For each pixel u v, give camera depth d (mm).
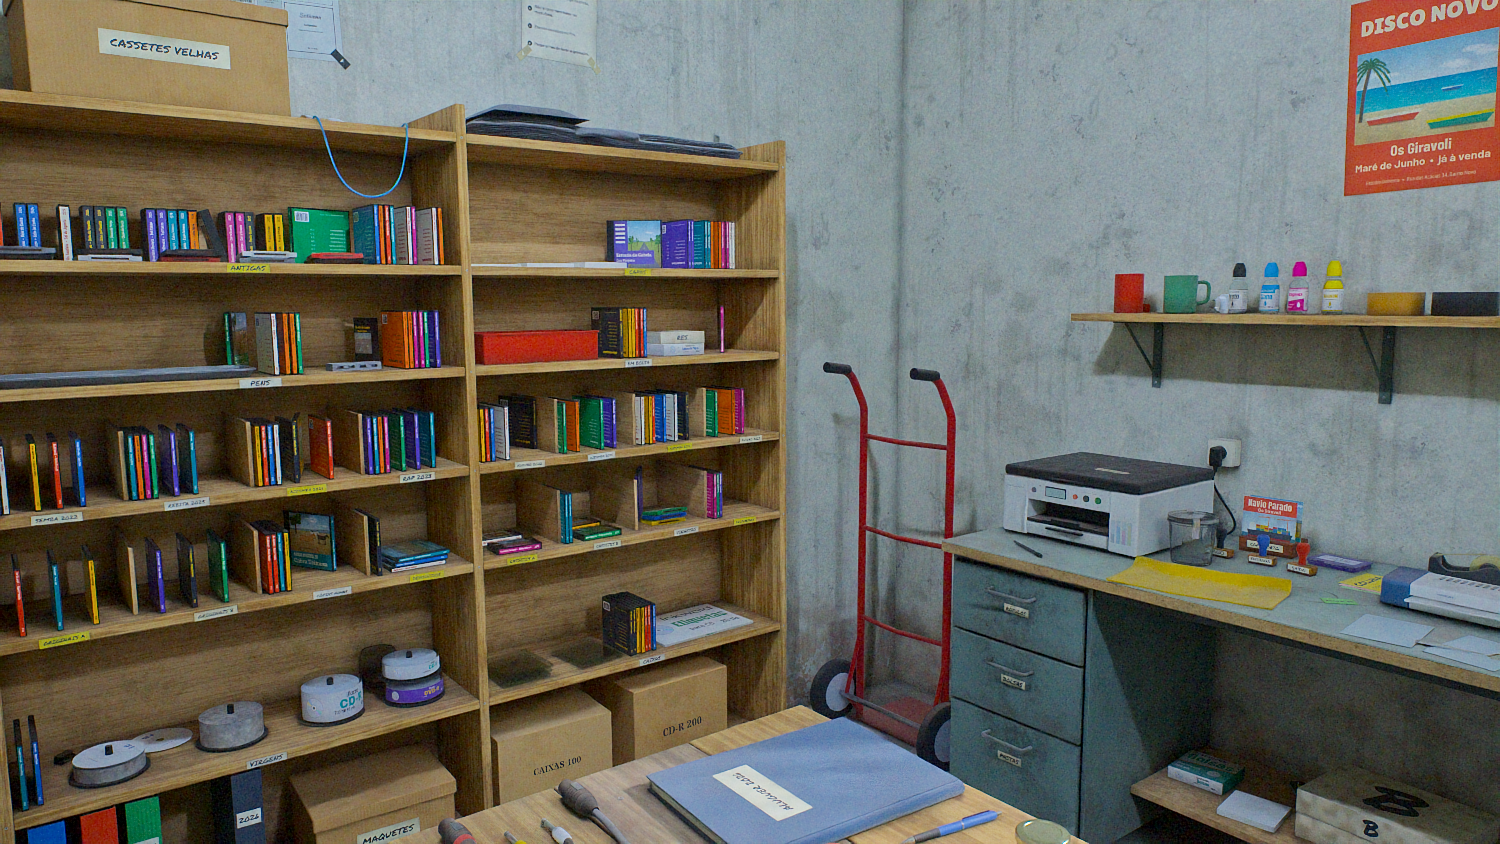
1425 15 2143
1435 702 2236
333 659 2376
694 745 1337
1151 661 2415
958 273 3209
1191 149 2573
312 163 2244
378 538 2153
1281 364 2440
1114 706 2334
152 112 1805
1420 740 2266
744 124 2963
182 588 2027
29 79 1700
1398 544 2269
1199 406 2612
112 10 1764
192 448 1923
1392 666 1774
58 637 1794
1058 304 2924
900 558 3518
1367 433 2301
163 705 2167
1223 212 2521
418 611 2491
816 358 3221
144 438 1876
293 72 2214
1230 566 2265
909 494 3458
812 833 1080
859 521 3148
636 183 2748
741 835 1077
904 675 3549
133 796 1892
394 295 2381
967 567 2498
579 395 2545
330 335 2302
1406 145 2190
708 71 2869
